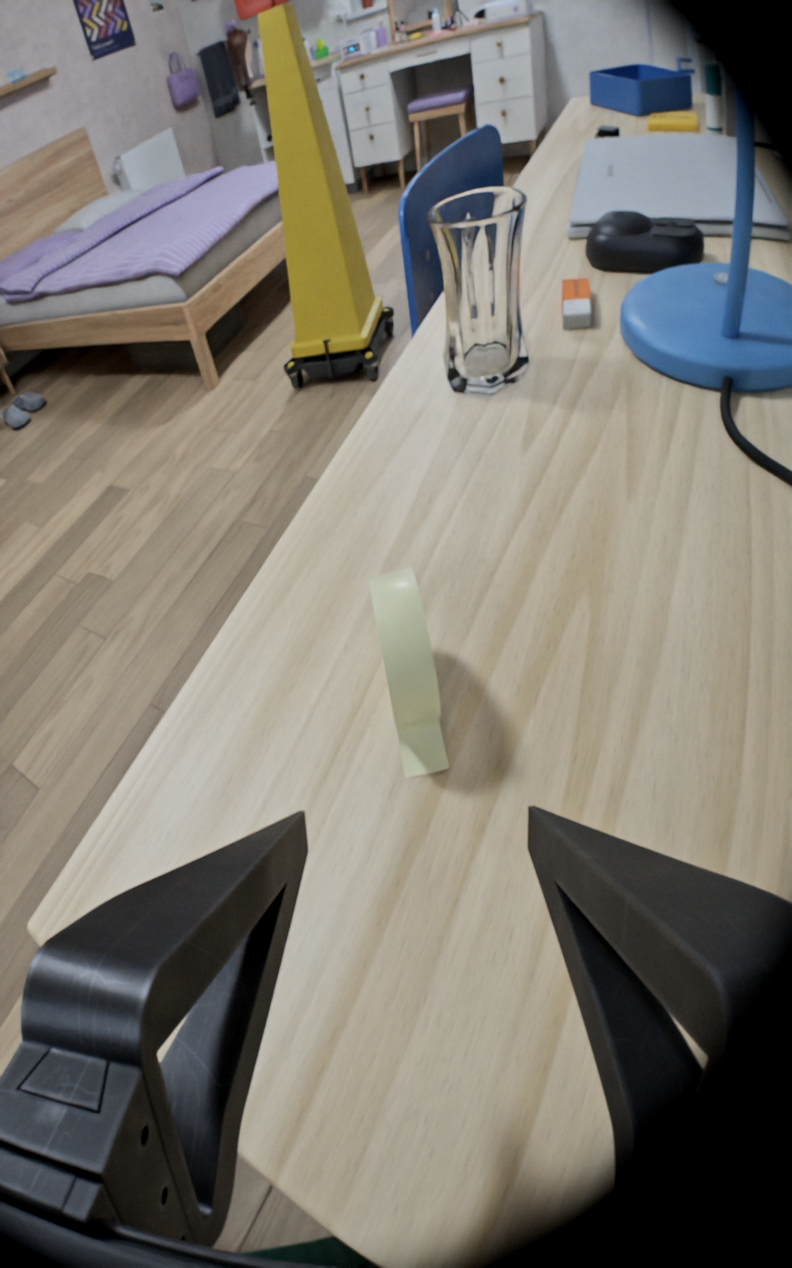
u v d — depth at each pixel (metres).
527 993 0.163
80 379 3.047
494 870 0.191
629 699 0.215
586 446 0.320
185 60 4.275
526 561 0.278
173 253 2.168
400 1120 0.152
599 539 0.272
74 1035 0.066
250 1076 0.095
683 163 0.546
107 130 3.824
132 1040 0.064
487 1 3.038
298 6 3.653
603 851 0.092
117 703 1.358
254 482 1.817
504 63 2.871
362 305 1.965
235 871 0.100
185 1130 0.084
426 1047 0.163
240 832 0.231
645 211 0.480
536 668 0.238
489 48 2.866
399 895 0.196
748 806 0.173
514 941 0.175
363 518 0.339
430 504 0.329
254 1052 0.098
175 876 0.098
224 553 1.619
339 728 0.249
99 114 3.743
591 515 0.284
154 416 2.403
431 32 3.215
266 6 1.523
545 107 3.166
